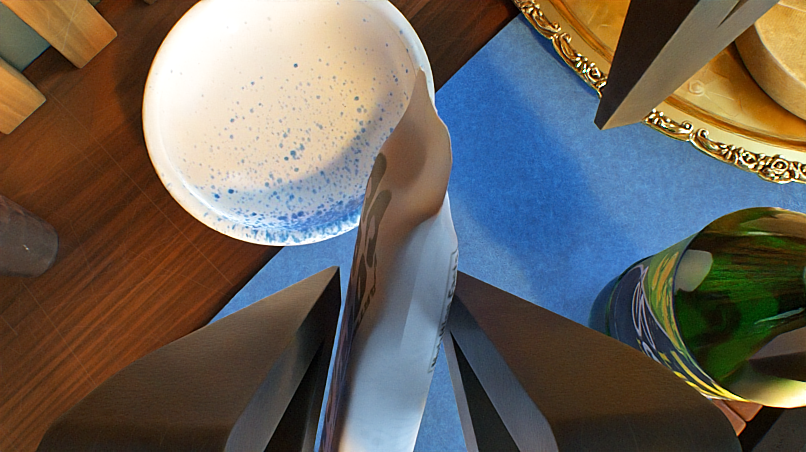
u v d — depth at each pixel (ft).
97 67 1.361
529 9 1.280
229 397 0.261
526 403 0.265
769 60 1.204
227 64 1.314
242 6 1.288
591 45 1.267
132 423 0.239
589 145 1.274
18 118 1.323
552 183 1.261
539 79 1.306
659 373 0.274
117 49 1.368
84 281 1.268
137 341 1.240
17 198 1.308
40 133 1.335
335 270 0.456
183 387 0.269
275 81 1.308
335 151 1.272
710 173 1.253
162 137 1.212
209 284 1.257
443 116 1.298
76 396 1.223
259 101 1.300
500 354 0.302
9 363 1.240
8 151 1.330
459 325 0.394
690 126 1.221
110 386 0.267
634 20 0.255
